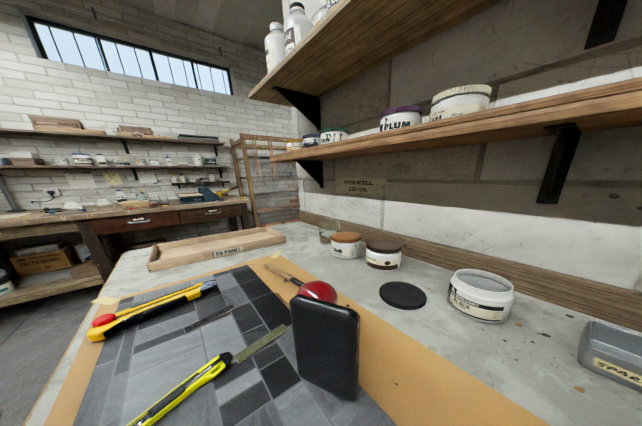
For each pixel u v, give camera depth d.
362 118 0.592
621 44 0.256
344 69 0.526
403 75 0.472
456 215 0.454
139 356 0.260
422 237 0.531
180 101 2.030
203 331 0.299
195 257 0.542
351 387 0.191
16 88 1.477
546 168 0.330
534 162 0.339
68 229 1.349
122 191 1.937
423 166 0.485
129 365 0.248
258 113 2.490
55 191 1.669
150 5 1.690
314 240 0.703
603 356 0.219
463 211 0.441
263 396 0.209
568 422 0.184
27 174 1.593
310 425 0.184
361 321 0.314
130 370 0.241
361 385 0.220
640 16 0.242
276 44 0.604
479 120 0.266
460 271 0.355
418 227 0.533
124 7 1.680
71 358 0.262
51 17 1.520
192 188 2.268
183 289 0.386
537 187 0.344
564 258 0.338
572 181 0.313
